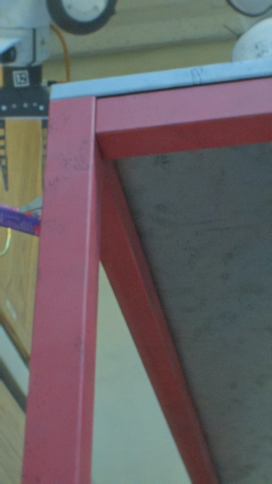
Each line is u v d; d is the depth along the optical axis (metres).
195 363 1.160
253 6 1.071
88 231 0.679
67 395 0.615
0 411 1.222
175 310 1.045
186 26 2.896
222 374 1.186
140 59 2.960
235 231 0.908
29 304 2.481
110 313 2.509
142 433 2.319
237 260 0.954
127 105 0.735
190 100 0.725
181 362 1.158
